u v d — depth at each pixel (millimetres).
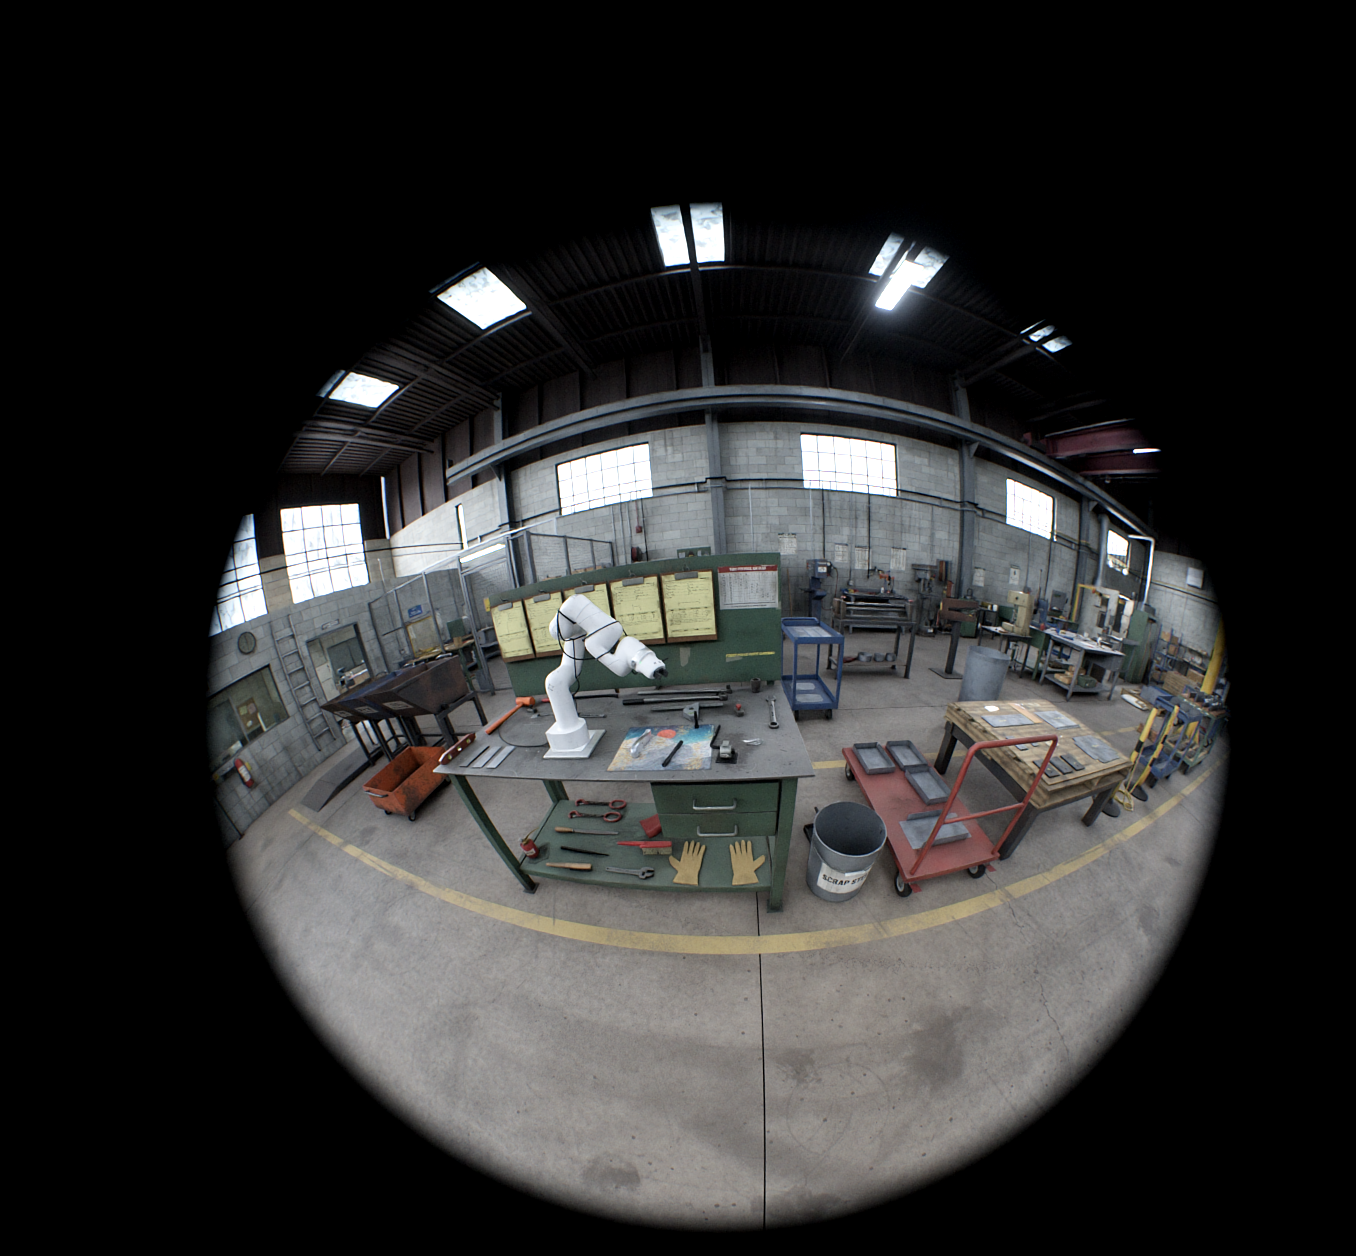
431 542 5839
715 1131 459
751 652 1402
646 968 1068
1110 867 862
